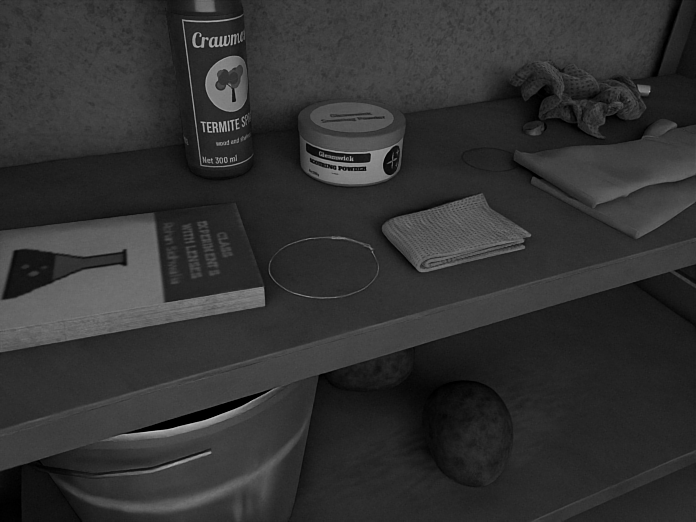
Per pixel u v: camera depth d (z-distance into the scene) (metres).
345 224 0.503
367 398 0.797
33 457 0.336
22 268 0.409
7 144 0.583
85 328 0.375
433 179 0.578
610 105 0.665
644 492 0.832
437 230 0.476
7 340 0.363
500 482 0.696
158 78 0.608
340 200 0.538
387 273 0.445
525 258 0.466
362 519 0.653
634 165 0.578
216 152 0.545
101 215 0.505
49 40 0.553
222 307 0.398
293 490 0.610
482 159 0.619
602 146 0.620
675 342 0.909
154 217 0.470
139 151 0.614
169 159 0.600
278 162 0.601
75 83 0.579
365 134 0.537
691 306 0.989
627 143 0.620
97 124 0.607
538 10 0.753
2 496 0.787
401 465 0.711
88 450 0.422
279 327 0.391
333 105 0.596
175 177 0.567
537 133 0.675
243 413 0.424
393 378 0.766
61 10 0.545
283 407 0.473
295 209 0.522
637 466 0.721
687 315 1.000
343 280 0.436
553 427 0.766
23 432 0.325
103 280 0.400
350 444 0.735
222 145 0.543
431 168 0.599
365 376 0.755
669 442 0.752
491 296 0.429
